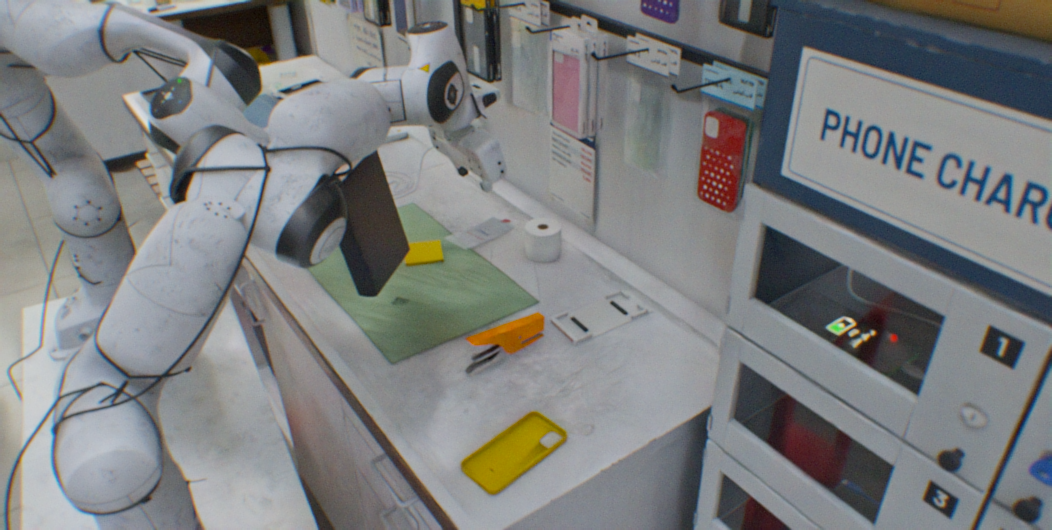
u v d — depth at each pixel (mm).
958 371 698
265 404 1446
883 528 834
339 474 1683
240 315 2370
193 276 852
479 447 1158
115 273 1525
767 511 1161
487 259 1587
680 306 1445
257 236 920
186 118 1017
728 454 1019
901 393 759
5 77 1280
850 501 939
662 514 1302
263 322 1794
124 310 860
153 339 864
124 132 3856
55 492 1279
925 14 658
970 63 602
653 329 1388
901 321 922
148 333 860
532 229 1558
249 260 1594
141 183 3824
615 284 1507
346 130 965
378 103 1035
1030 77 571
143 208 3612
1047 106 568
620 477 1167
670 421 1198
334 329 1400
